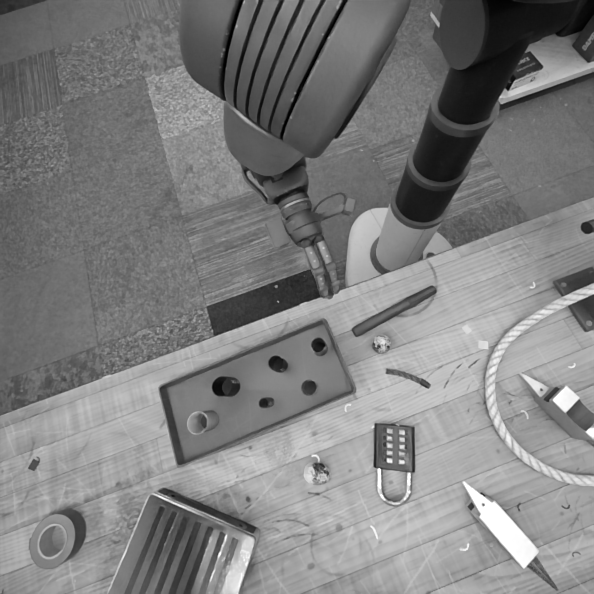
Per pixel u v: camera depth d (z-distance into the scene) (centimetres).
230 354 46.3
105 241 155.8
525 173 151.4
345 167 159.2
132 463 42.8
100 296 147.1
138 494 41.6
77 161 171.9
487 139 158.5
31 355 140.8
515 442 39.6
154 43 195.6
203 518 37.6
